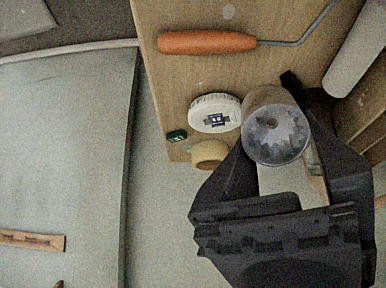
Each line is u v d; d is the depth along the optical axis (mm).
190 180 993
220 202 123
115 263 762
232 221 108
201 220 129
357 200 98
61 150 944
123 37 1199
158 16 278
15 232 778
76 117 1012
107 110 1024
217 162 672
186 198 962
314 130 133
